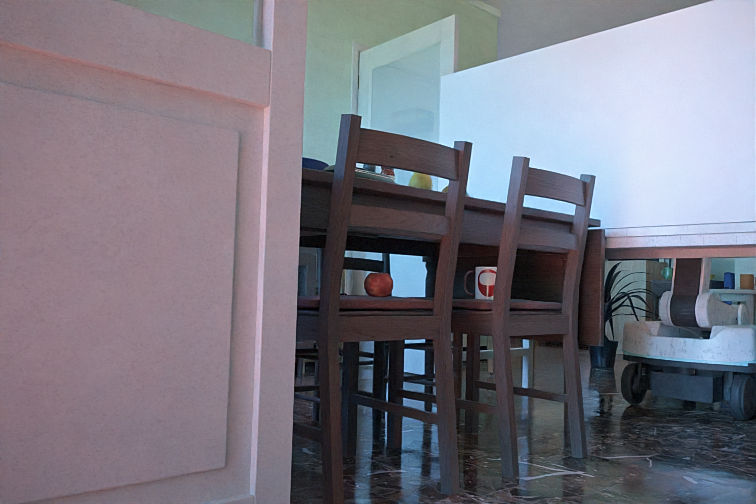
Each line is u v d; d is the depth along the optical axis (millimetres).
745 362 2698
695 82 2179
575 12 5475
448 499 1579
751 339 2702
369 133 1454
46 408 914
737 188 2067
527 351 3343
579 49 2495
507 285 1824
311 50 4210
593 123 2437
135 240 1002
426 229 1580
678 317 2906
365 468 1830
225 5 3809
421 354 3859
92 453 954
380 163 1467
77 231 945
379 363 2176
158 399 1023
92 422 955
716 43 2137
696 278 2897
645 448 2173
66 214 936
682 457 2065
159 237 1028
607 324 5823
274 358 1158
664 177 2235
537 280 2461
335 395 1422
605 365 4572
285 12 1186
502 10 5479
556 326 2013
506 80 2732
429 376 2340
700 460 2034
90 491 953
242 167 1139
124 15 988
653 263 5691
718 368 2737
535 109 2622
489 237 1961
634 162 2315
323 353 1438
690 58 2195
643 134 2297
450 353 1660
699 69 2172
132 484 995
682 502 1610
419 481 1721
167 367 1033
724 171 2098
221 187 1102
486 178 2778
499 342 1821
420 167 1536
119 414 982
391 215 1508
